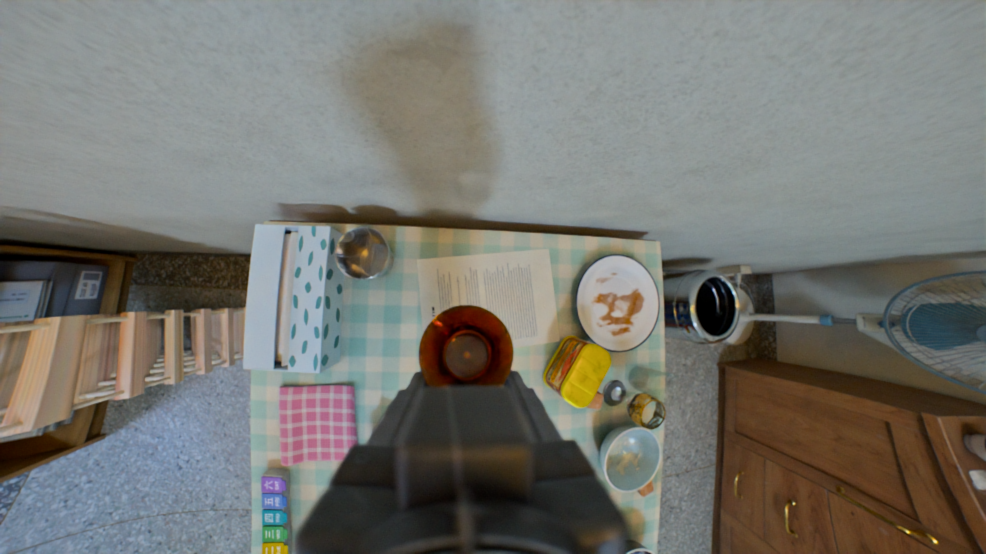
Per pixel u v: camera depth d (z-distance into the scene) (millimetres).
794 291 1290
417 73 166
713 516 1276
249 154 254
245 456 962
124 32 121
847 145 206
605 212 448
